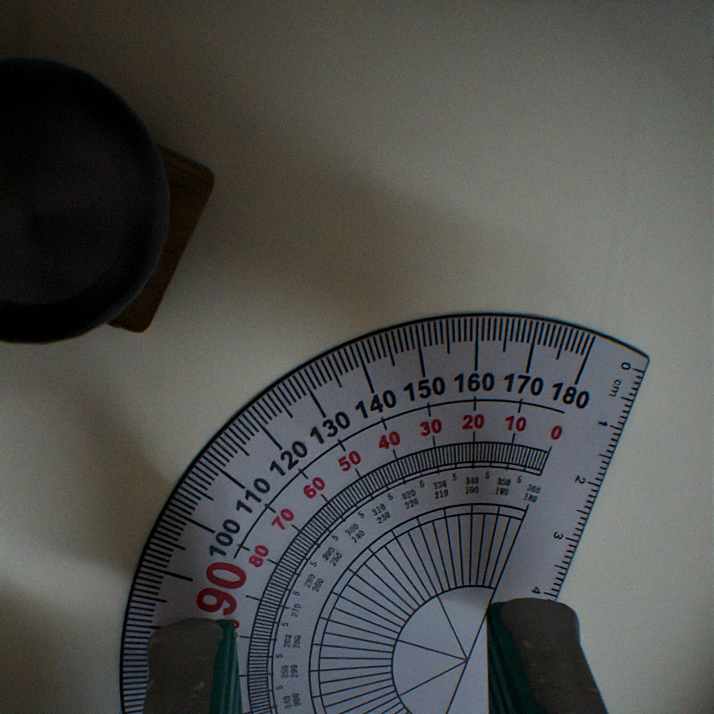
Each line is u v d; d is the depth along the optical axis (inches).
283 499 10.72
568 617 9.84
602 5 10.26
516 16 10.19
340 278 10.41
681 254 10.77
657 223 10.69
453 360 10.68
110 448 10.43
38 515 10.46
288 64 10.02
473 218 10.47
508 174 10.43
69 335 7.70
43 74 7.36
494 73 10.25
